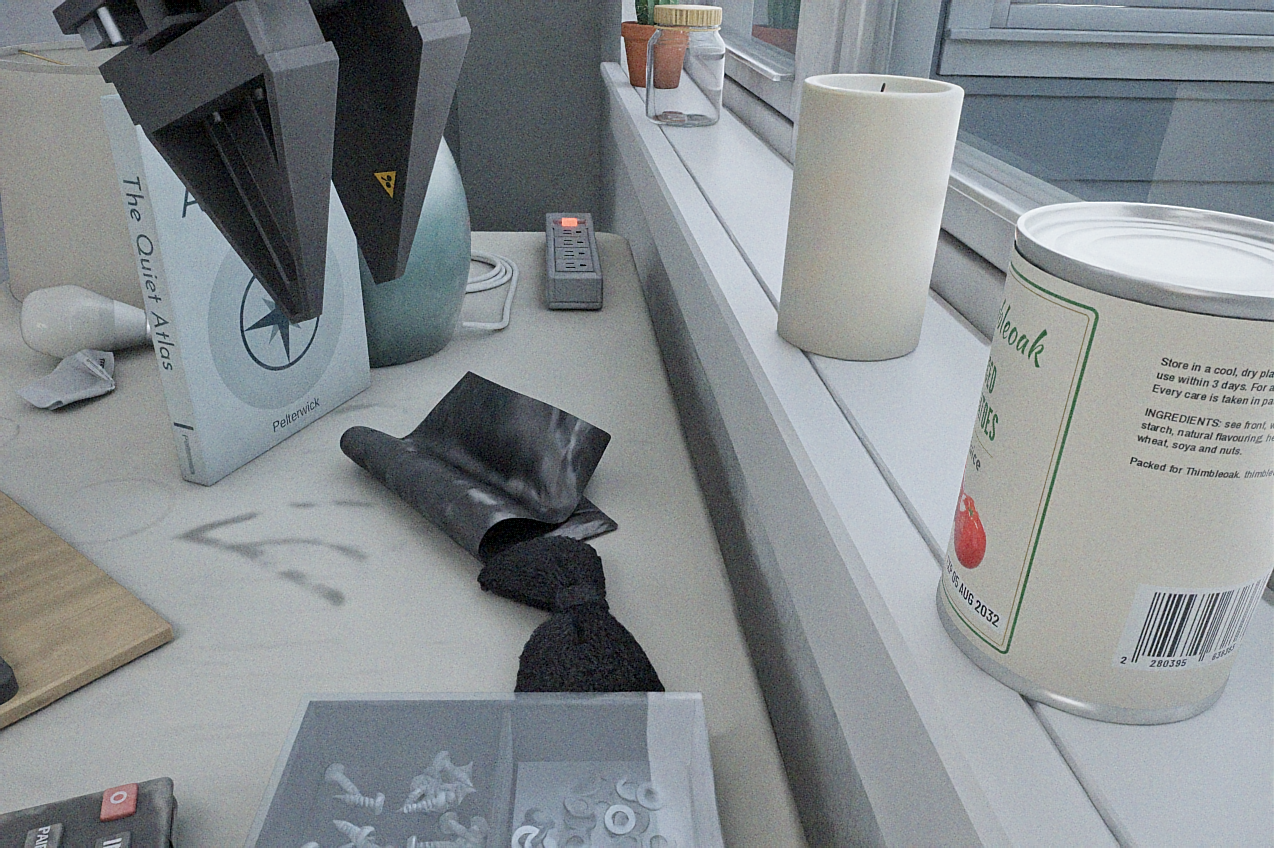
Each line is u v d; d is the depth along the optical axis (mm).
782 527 436
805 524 397
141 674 418
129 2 269
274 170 299
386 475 541
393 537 519
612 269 957
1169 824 204
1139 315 191
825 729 421
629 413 665
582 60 1956
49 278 777
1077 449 209
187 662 426
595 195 2086
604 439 553
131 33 280
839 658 353
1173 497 202
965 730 227
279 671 422
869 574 283
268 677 419
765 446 468
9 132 751
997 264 466
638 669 405
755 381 416
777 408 387
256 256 314
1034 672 234
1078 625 223
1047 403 212
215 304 536
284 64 255
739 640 452
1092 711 230
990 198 431
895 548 296
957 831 215
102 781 365
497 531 523
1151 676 223
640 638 450
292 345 603
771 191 724
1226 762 221
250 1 251
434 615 461
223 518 531
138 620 435
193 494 552
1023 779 214
